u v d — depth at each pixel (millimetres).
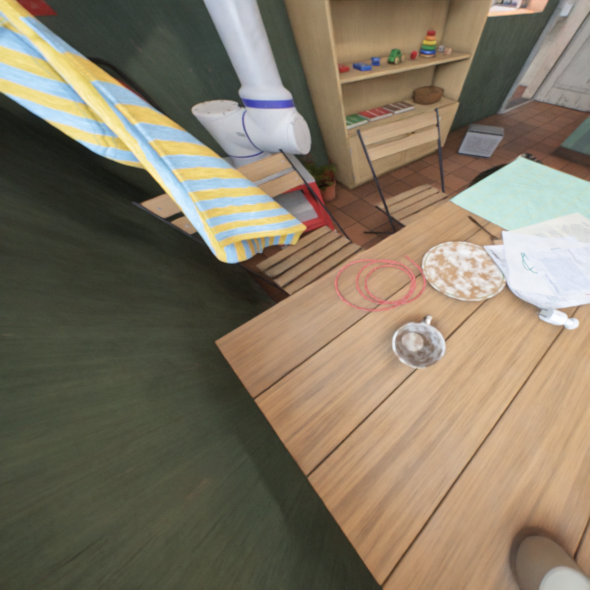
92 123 184
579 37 2379
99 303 316
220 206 261
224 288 744
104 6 606
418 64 1147
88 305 300
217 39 785
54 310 261
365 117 1332
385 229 1455
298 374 332
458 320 392
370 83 1297
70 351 237
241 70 537
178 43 737
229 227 287
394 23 1116
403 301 406
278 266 771
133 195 851
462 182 1807
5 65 146
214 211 258
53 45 132
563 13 2666
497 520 250
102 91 153
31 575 126
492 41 1679
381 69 1069
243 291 874
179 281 549
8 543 129
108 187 724
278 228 342
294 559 230
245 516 230
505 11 1686
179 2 676
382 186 1741
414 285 427
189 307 484
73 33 608
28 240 316
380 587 275
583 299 420
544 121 2620
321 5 727
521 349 365
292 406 308
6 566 123
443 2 1190
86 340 259
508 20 1611
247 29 475
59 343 235
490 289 416
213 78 858
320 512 300
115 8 618
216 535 200
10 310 227
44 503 148
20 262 279
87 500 163
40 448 167
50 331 239
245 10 454
